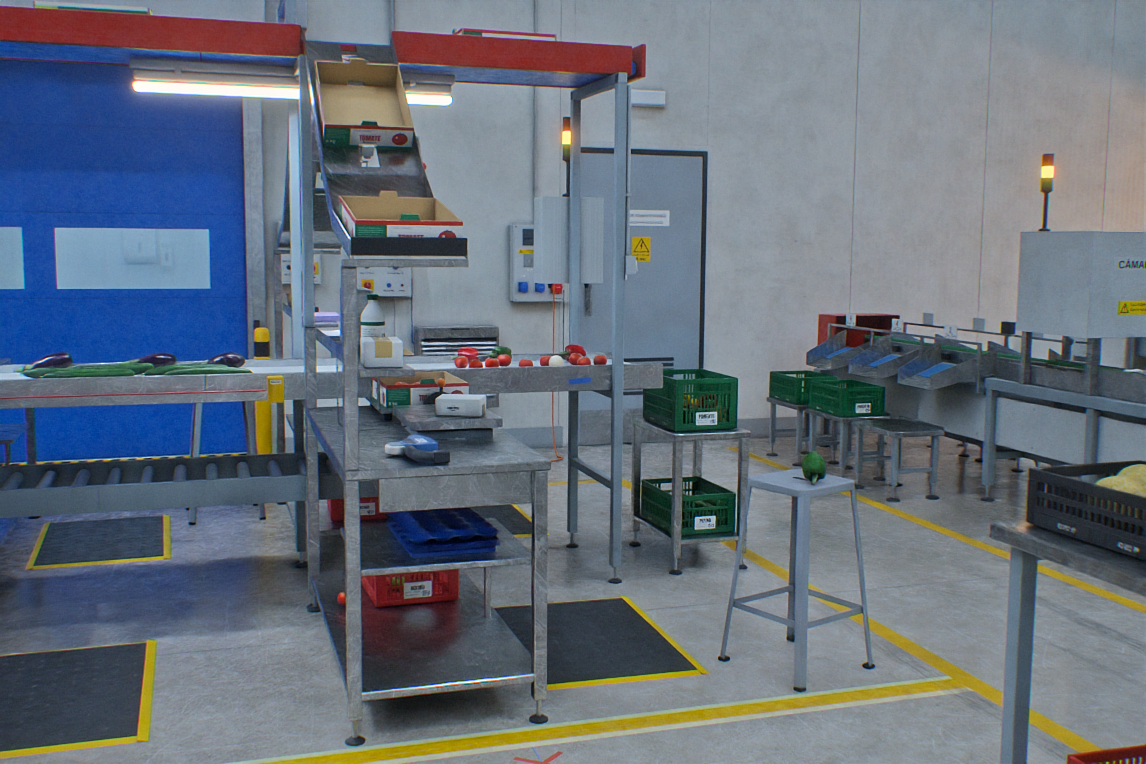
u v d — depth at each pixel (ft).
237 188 24.363
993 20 29.633
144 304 24.012
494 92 25.966
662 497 17.523
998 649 13.866
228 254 24.429
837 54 28.414
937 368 23.241
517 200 26.394
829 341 26.812
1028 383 20.928
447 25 25.492
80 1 22.069
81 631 14.220
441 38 15.149
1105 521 7.424
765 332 28.645
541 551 11.441
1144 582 6.792
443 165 25.800
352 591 10.913
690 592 16.032
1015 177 30.345
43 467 15.725
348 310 10.618
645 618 14.824
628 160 15.854
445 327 25.546
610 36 26.634
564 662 13.227
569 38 26.349
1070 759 8.060
